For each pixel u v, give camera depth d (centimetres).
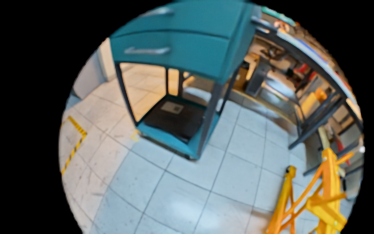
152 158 69.6
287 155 96.2
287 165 90.5
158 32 16.3
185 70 25.1
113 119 75.7
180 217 56.9
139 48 20.4
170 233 50.8
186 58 21.9
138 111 84.8
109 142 66.1
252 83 85.8
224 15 11.4
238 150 86.4
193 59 21.8
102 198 47.6
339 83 31.3
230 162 80.2
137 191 57.5
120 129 73.2
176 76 120.9
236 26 13.0
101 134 66.8
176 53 21.1
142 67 125.0
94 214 40.2
